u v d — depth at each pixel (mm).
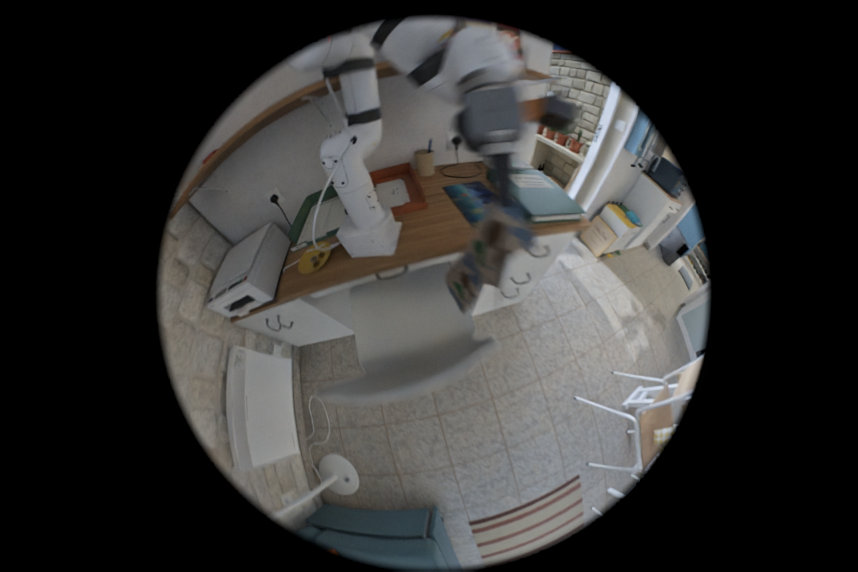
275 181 477
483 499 547
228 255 507
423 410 849
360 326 625
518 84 86
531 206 421
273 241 561
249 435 359
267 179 450
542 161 1904
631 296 1017
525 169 553
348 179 250
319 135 411
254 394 497
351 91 170
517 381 876
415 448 742
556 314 1042
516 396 836
